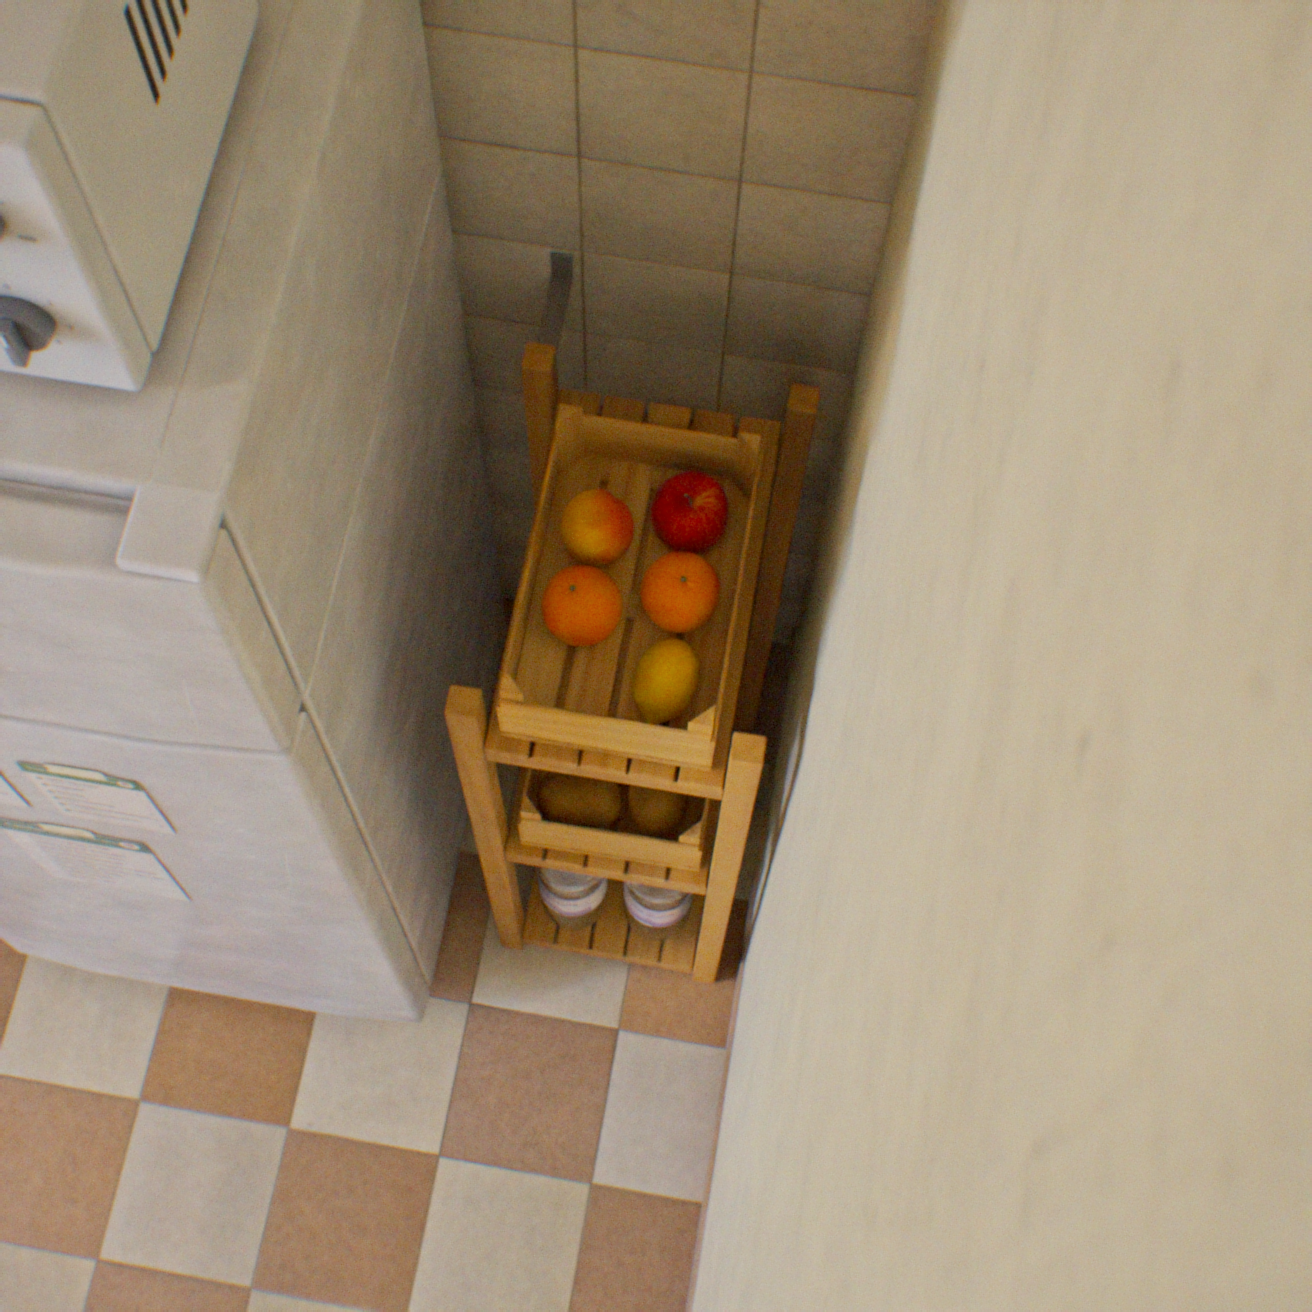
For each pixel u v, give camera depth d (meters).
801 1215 0.872
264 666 1.334
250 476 1.218
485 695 2.538
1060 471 0.456
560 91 1.651
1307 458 0.247
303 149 1.257
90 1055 2.484
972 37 1.014
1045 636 0.438
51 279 1.060
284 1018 2.501
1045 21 0.657
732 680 1.796
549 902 2.375
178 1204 2.415
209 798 1.587
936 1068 0.502
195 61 1.165
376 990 2.272
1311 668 0.230
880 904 0.734
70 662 1.316
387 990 2.265
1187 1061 0.257
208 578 1.168
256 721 1.391
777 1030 1.360
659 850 2.037
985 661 0.538
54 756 1.546
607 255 1.874
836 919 0.956
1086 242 0.474
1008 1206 0.369
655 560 1.830
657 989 2.516
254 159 1.254
